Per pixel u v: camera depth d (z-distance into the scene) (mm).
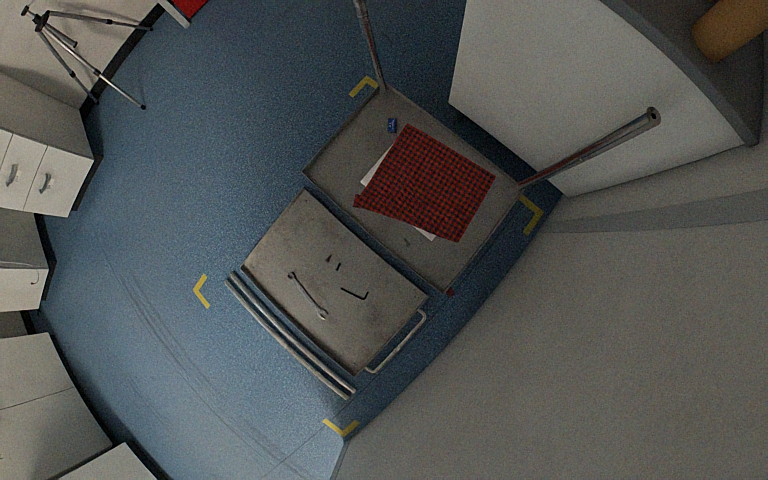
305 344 935
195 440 798
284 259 1005
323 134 1110
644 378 232
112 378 842
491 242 1008
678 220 364
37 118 709
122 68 1259
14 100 572
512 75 642
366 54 1184
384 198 920
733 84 271
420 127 977
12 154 536
